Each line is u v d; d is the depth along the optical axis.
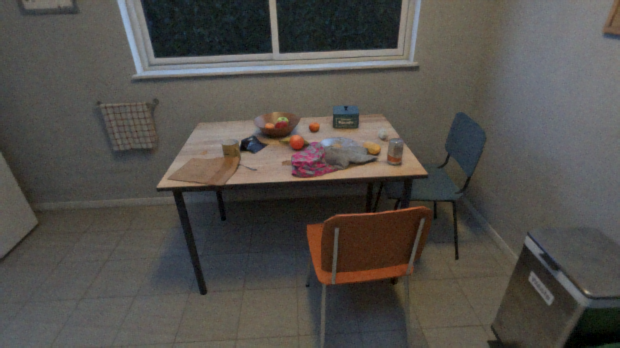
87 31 2.009
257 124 1.913
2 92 2.169
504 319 1.498
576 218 1.503
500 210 2.064
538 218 1.741
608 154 1.334
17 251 2.222
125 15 2.018
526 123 1.795
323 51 2.221
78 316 1.755
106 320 1.727
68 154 2.406
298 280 1.918
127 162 2.456
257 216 2.469
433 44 2.125
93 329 1.683
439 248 2.106
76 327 1.697
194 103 2.255
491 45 2.072
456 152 1.938
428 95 2.291
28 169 2.453
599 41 1.349
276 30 2.144
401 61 2.203
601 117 1.357
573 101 1.488
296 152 1.697
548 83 1.628
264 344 1.580
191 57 2.238
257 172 1.527
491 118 2.110
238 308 1.763
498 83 2.021
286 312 1.731
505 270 1.928
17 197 2.246
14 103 2.207
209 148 1.778
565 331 1.151
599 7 1.342
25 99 2.197
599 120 1.366
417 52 2.146
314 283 1.894
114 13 1.966
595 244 1.237
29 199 2.582
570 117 1.508
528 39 1.749
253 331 1.642
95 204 2.615
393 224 1.136
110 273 2.018
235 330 1.650
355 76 2.207
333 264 1.209
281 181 1.453
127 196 2.603
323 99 2.276
